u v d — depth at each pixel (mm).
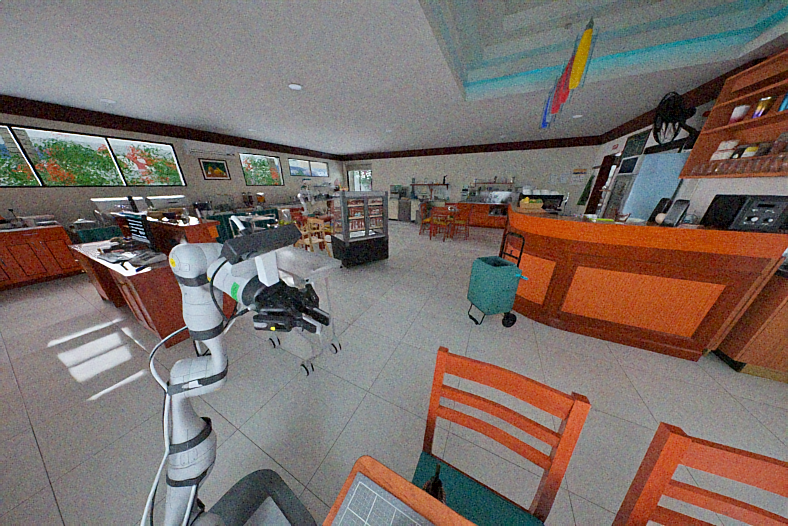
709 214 1627
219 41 1920
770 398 1499
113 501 1021
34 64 2275
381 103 3403
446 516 463
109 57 2155
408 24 1723
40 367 1774
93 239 3552
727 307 1627
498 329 2220
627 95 3123
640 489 528
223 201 5753
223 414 1406
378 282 3292
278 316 348
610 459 1171
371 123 4518
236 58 2179
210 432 542
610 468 1134
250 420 1370
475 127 4862
